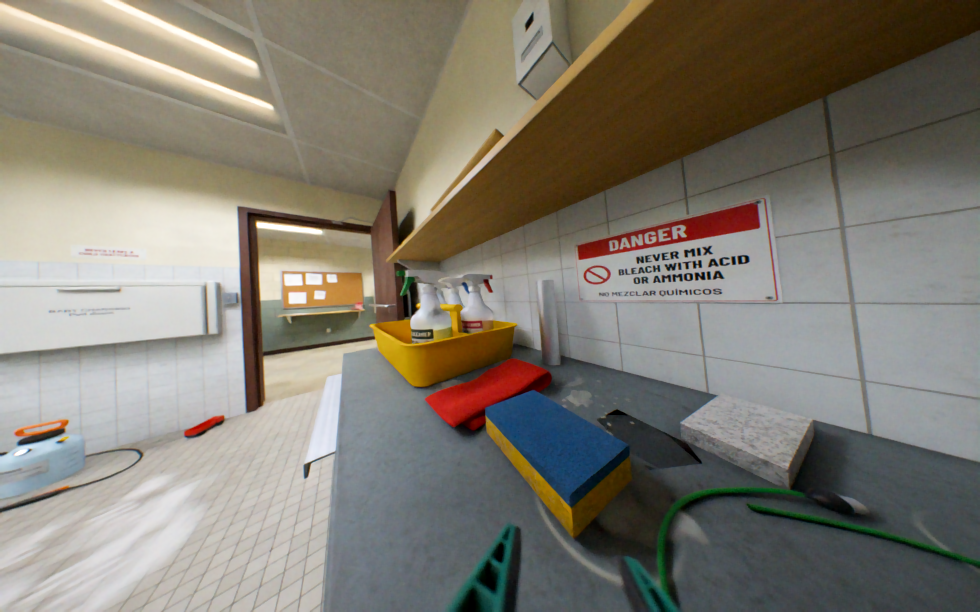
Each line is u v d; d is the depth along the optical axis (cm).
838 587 9.9
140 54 82.2
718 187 26.6
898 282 18.2
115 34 75.9
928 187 17.1
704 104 20.7
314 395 169.4
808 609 9.2
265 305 311.3
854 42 15.9
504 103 60.5
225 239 146.6
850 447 18.0
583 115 21.4
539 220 51.0
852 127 19.5
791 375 22.9
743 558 11.0
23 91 93.8
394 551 12.0
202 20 73.3
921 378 17.6
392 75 94.1
